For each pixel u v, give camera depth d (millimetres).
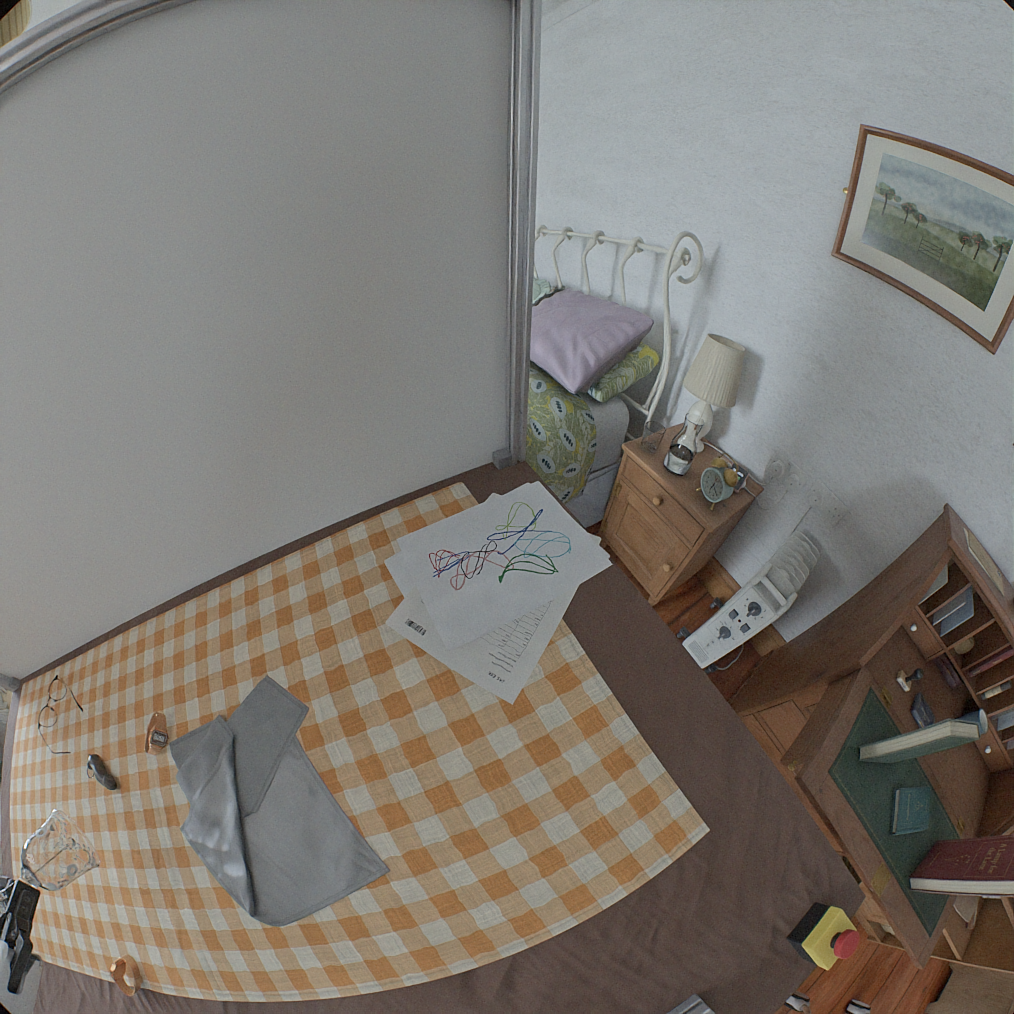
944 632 301
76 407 156
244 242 202
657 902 177
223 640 381
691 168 596
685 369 1099
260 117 105
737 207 572
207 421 309
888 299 344
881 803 190
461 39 111
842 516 695
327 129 155
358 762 302
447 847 241
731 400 843
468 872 220
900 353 378
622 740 331
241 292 240
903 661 366
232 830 187
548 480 1082
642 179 769
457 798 285
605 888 201
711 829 233
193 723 279
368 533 538
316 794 262
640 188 803
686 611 1309
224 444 344
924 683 309
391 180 238
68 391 138
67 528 202
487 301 422
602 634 431
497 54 138
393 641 417
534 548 518
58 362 111
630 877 207
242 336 275
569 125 809
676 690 370
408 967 117
